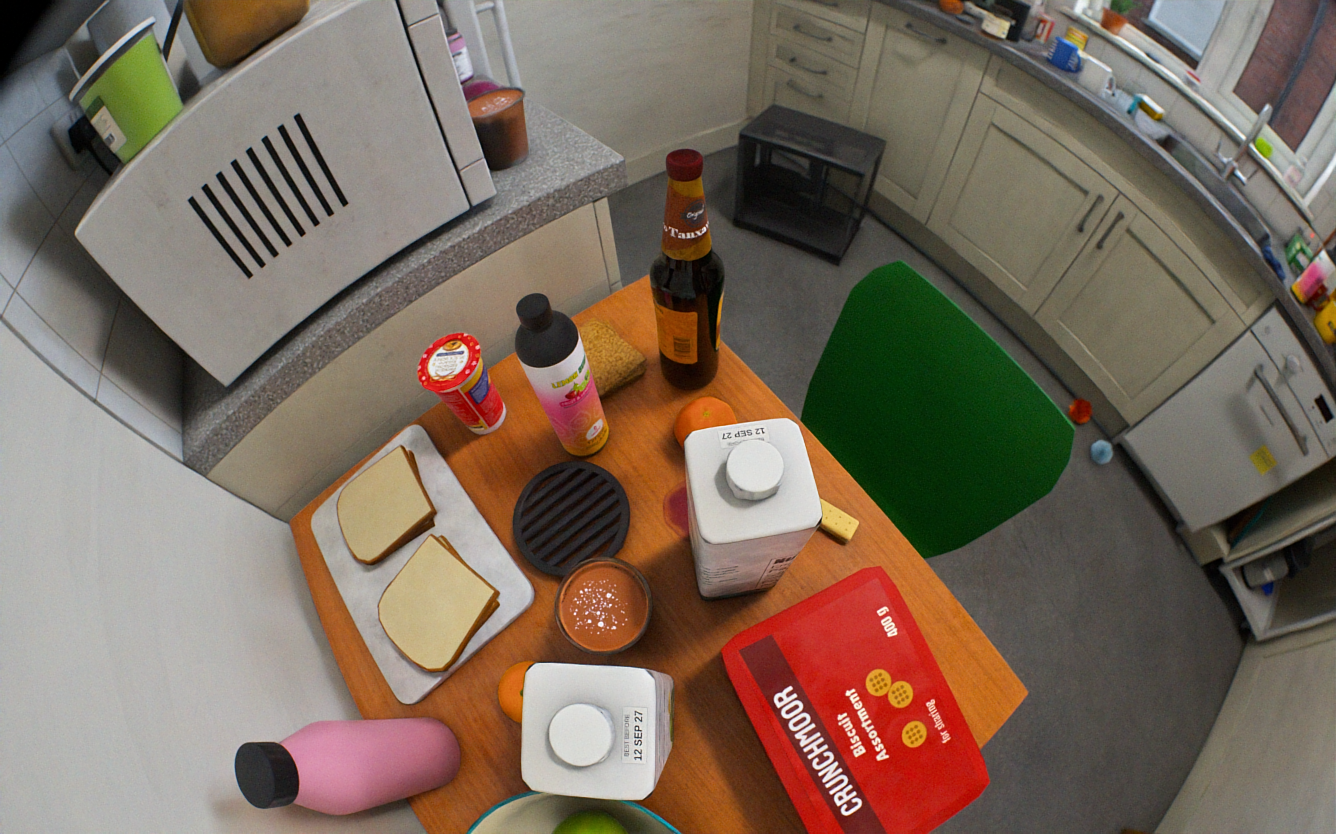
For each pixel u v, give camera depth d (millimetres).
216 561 343
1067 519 1272
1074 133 845
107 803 92
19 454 104
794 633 374
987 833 953
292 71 196
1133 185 795
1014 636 1150
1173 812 859
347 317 402
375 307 419
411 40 246
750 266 1613
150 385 309
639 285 617
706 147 1854
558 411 431
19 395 105
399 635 418
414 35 242
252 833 200
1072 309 1217
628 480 515
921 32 941
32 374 122
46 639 99
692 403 494
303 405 433
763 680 361
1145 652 1103
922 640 370
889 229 1716
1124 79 831
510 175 470
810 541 491
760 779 406
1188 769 932
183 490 330
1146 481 1320
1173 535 1243
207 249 249
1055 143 911
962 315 536
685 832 387
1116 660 1103
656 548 488
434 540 455
